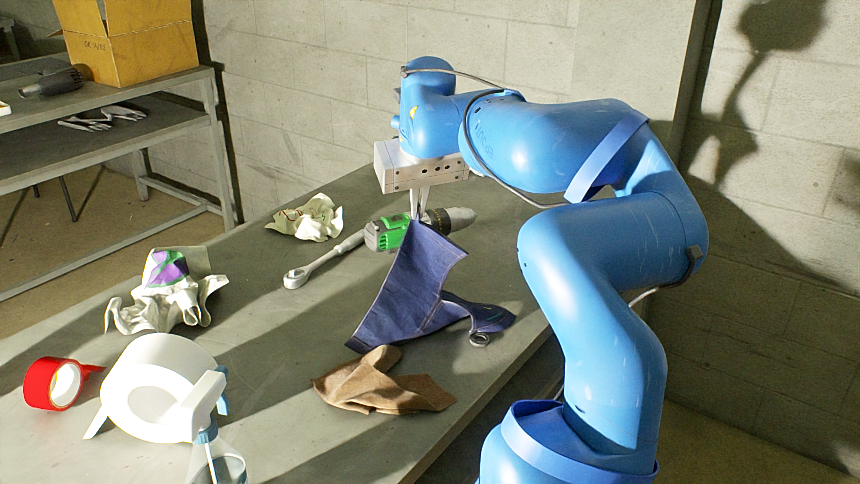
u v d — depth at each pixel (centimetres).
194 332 125.4
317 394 110.7
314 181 296.9
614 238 54.4
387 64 245.0
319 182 295.1
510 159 61.3
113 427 104.2
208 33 298.9
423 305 120.6
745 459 208.3
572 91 189.6
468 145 68.9
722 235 196.1
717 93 180.9
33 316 273.8
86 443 101.3
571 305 51.8
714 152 187.8
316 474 96.2
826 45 161.6
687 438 215.9
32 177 242.8
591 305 51.2
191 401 76.1
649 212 56.4
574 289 51.5
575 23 196.6
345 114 268.4
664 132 178.7
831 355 191.4
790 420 207.2
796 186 178.6
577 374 55.4
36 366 104.3
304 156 294.0
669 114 175.9
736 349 208.3
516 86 216.8
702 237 57.0
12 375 114.8
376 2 236.6
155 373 94.5
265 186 320.1
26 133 275.6
